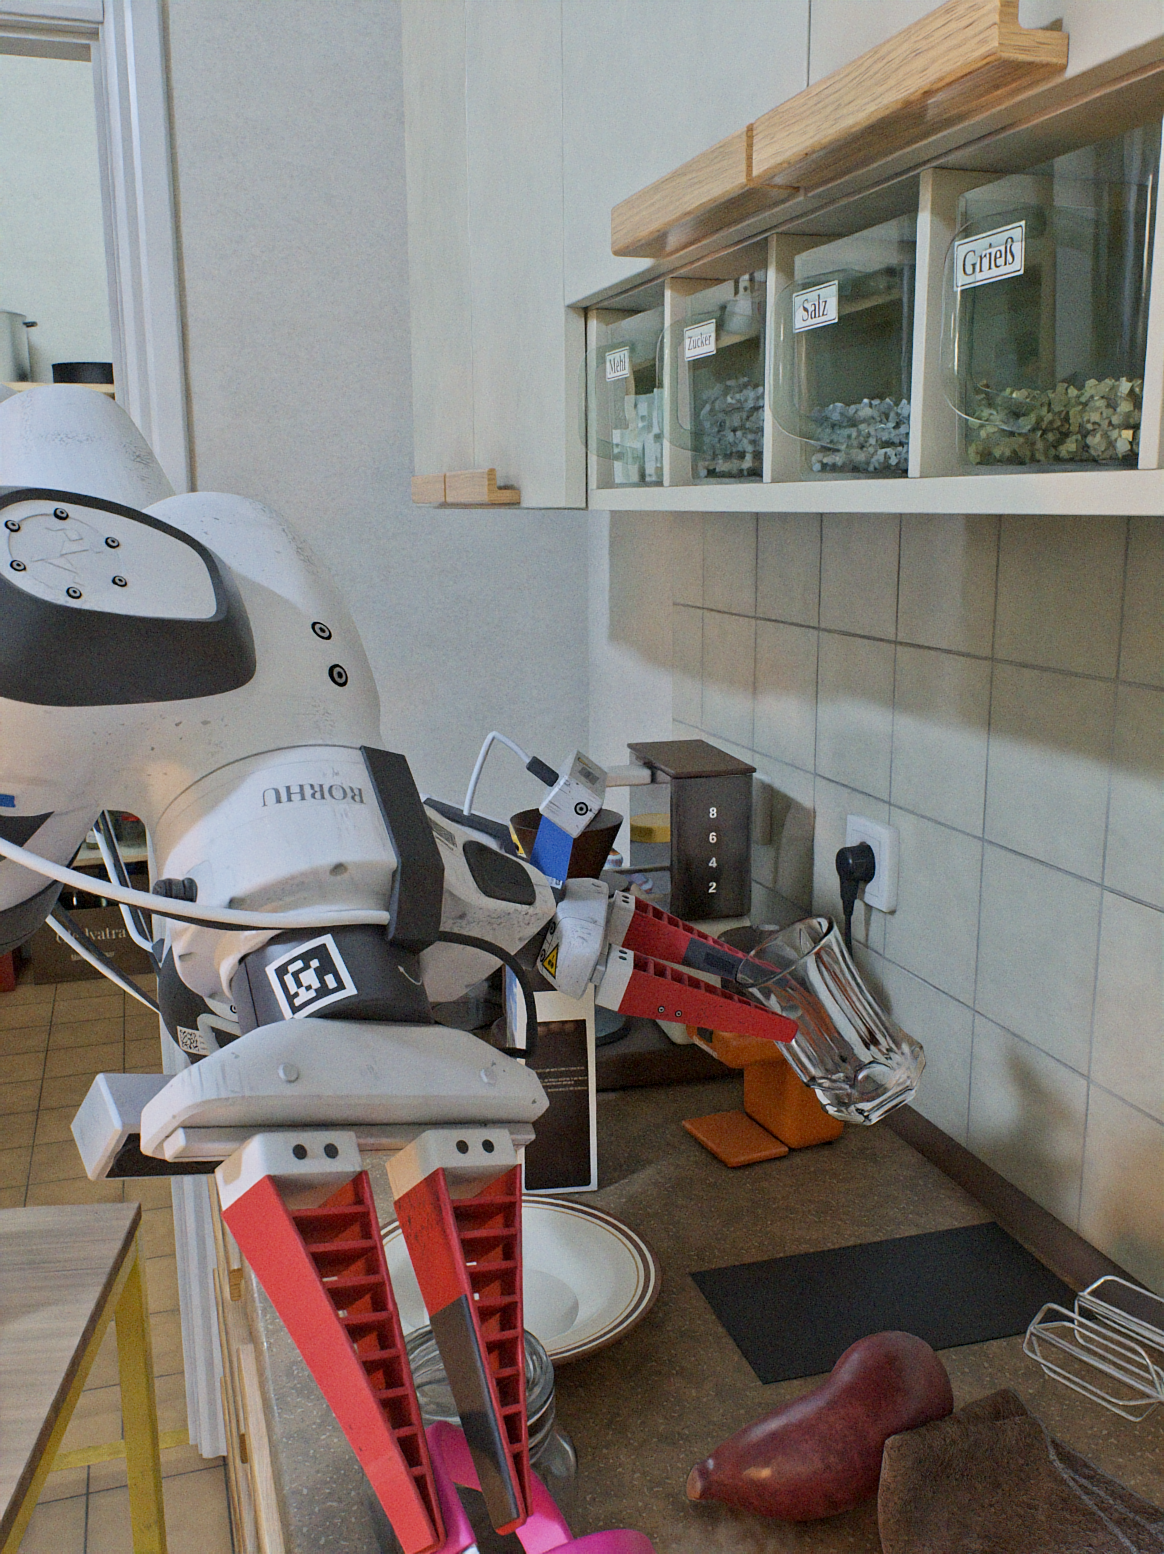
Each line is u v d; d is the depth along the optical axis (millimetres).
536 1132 1155
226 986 434
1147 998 965
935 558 1182
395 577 1996
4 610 388
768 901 1550
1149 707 944
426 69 1432
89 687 401
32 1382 943
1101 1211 1029
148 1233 2812
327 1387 360
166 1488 2082
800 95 613
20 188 4121
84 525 422
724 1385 916
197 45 1787
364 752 448
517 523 2037
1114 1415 884
